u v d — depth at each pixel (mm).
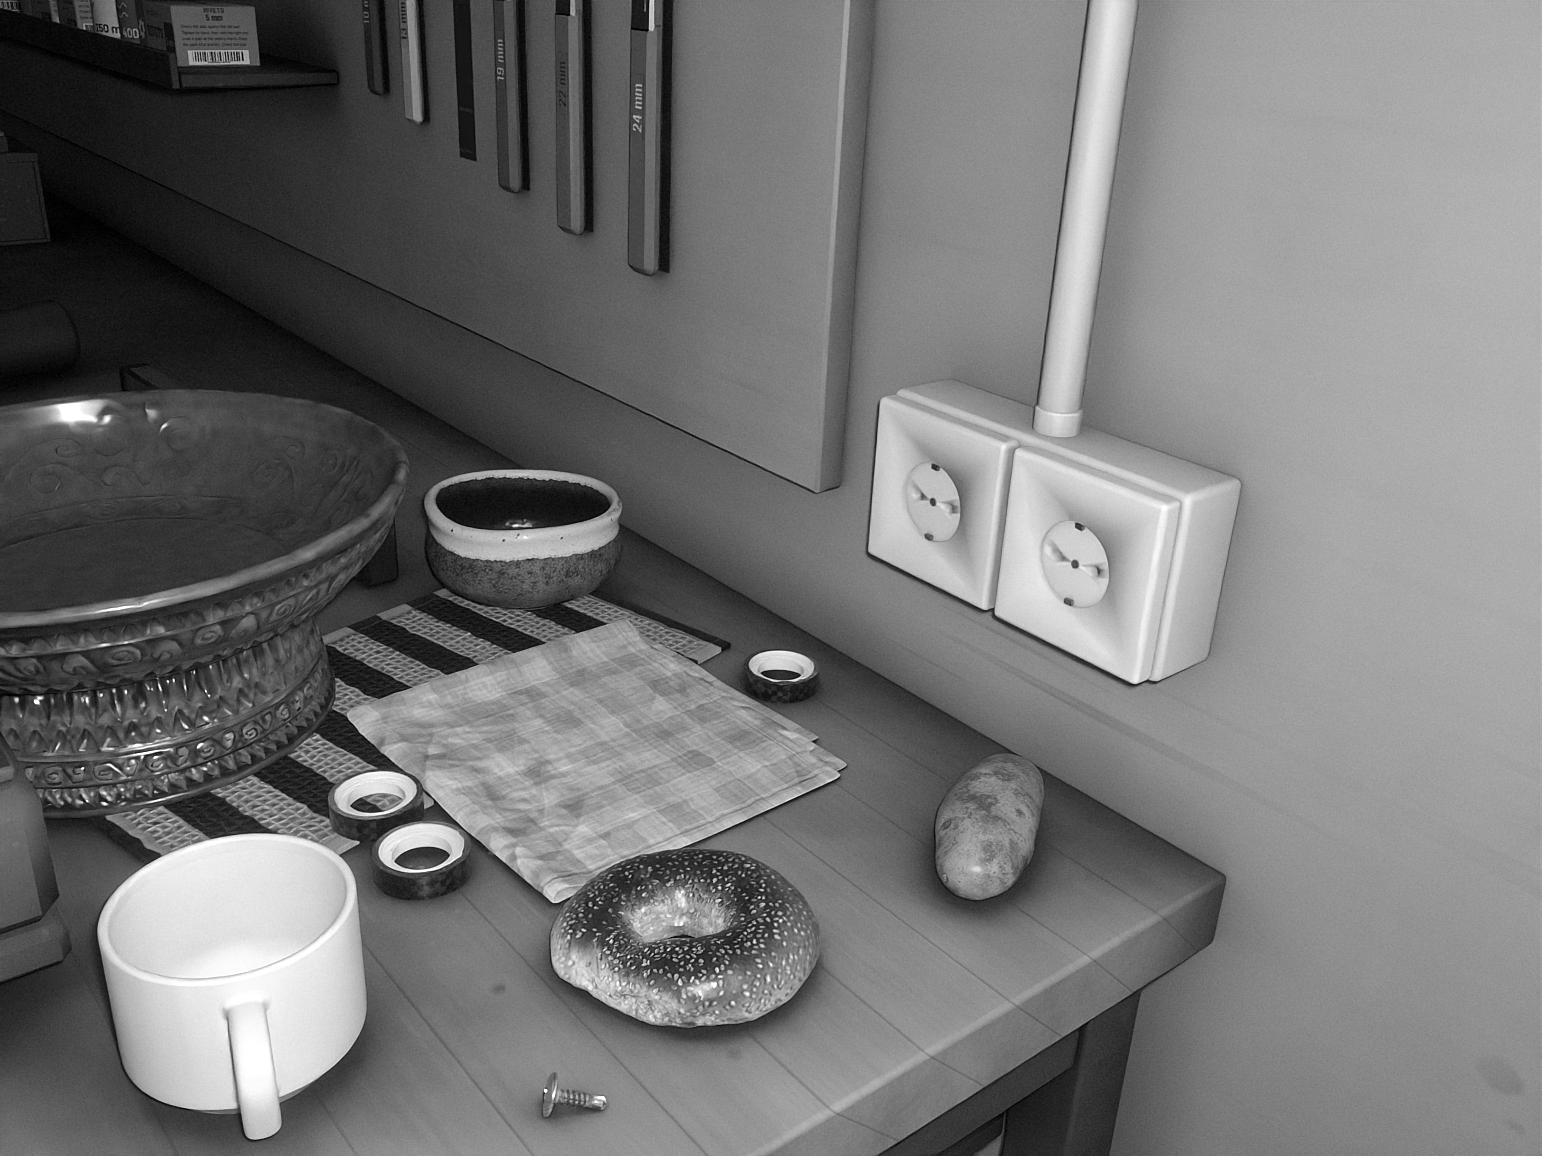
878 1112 525
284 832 638
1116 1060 688
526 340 1009
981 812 624
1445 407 520
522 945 580
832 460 788
